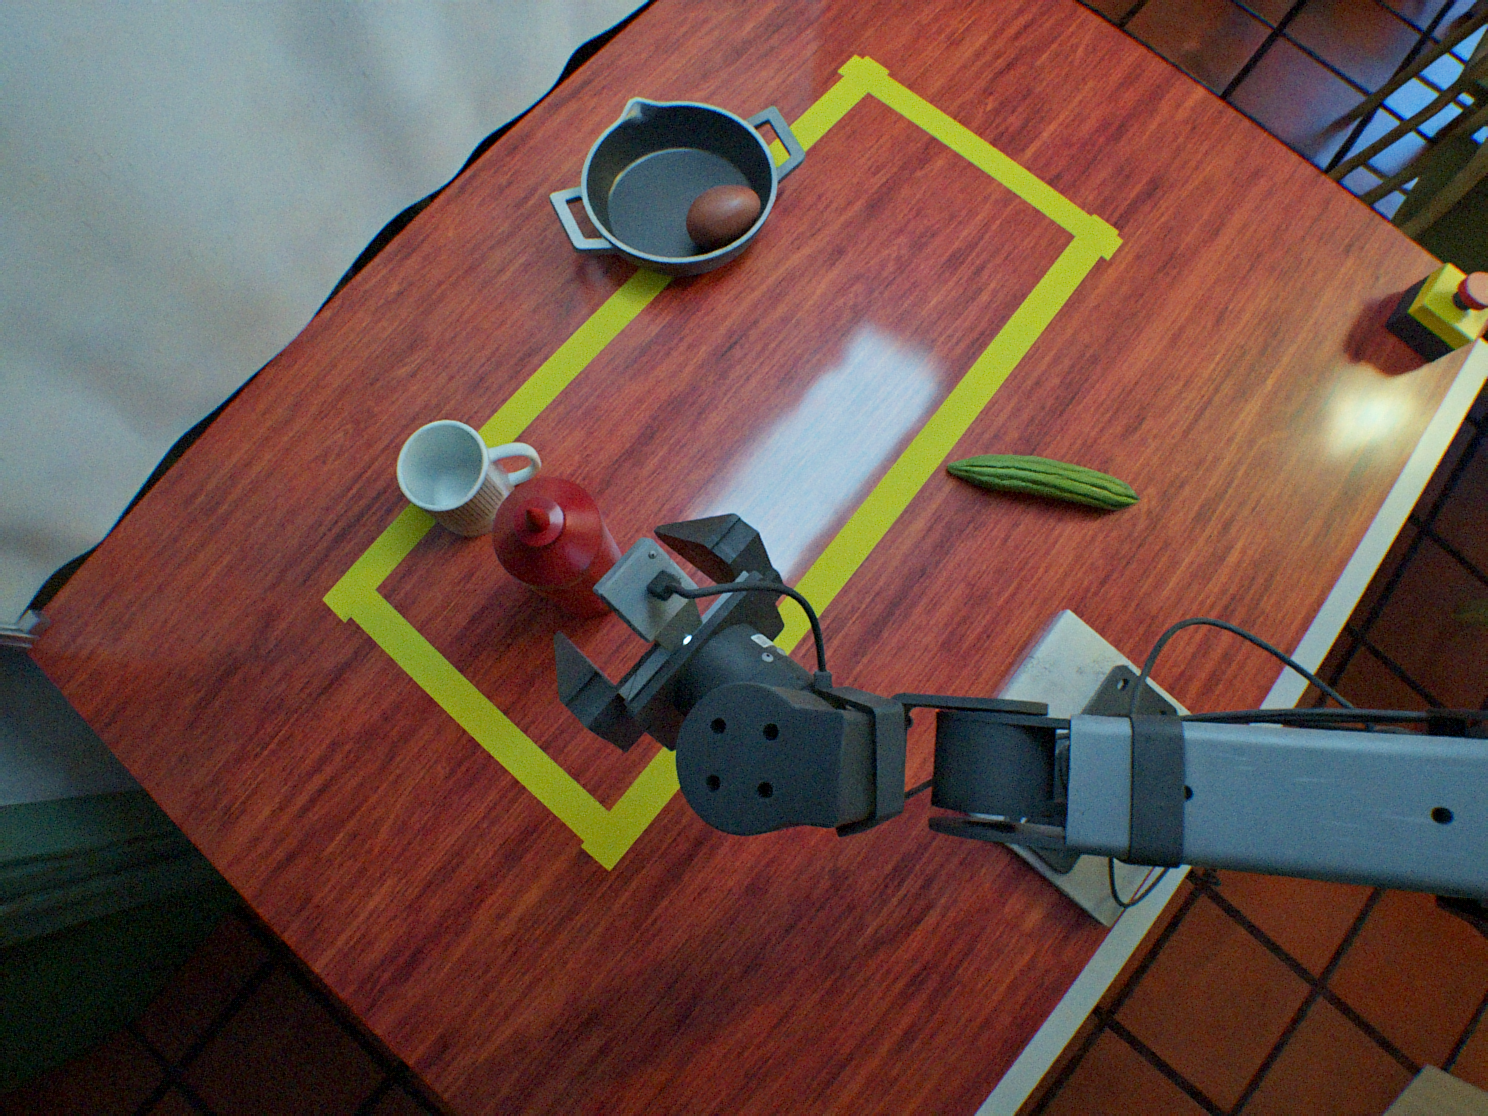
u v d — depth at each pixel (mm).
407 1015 629
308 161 641
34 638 685
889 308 754
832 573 703
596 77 810
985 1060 622
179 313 623
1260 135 801
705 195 707
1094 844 294
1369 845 256
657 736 408
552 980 636
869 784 307
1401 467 725
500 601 698
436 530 711
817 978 637
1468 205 1317
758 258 765
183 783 666
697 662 385
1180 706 663
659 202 767
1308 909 1498
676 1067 622
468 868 654
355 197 716
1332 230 778
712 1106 616
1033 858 639
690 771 299
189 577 702
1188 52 1913
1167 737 291
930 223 774
